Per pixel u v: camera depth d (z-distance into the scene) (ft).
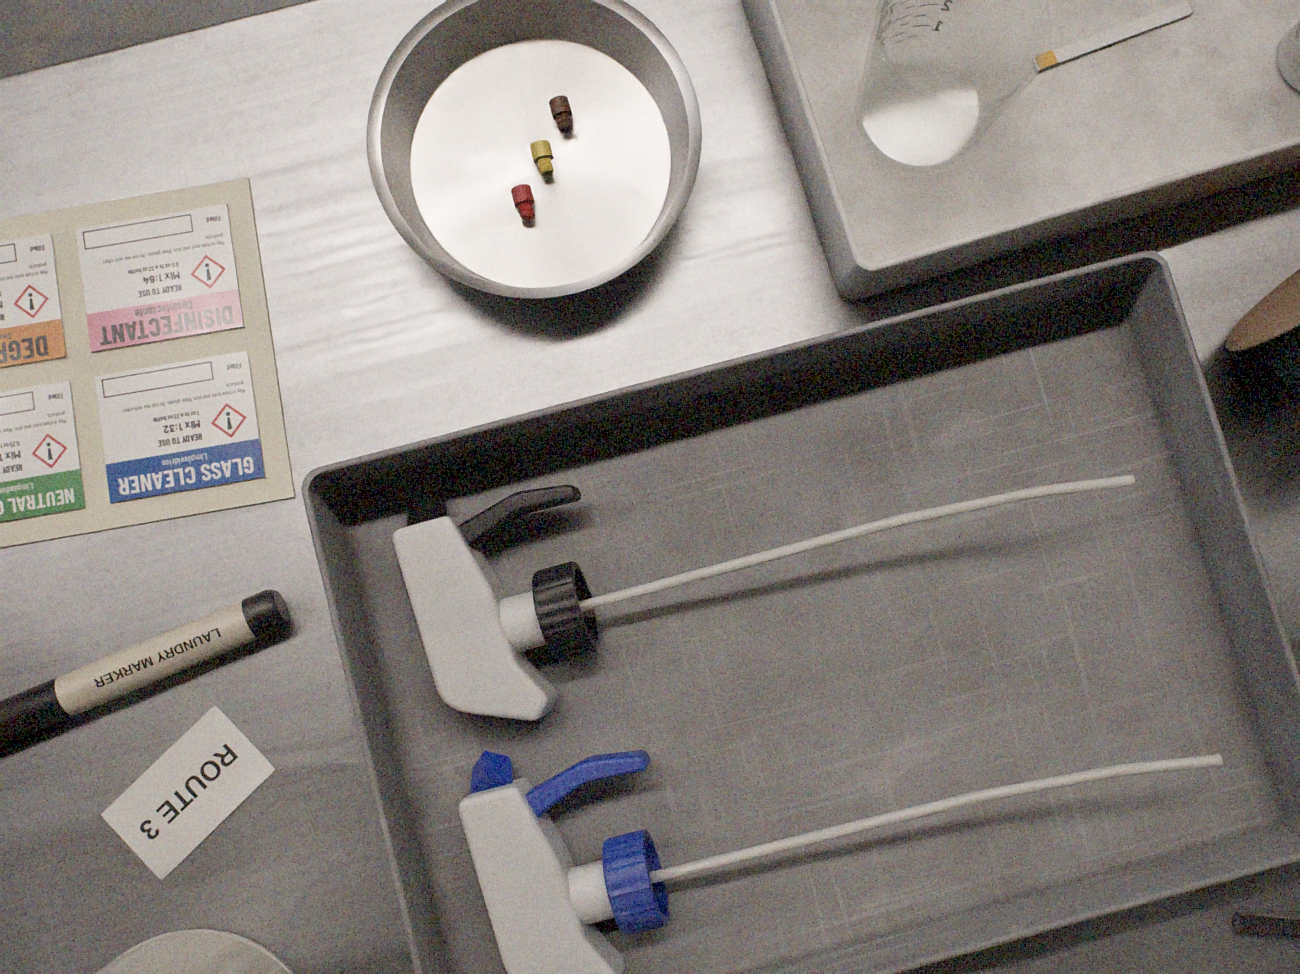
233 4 4.748
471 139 1.613
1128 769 1.384
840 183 1.604
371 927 1.508
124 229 1.598
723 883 1.505
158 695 1.539
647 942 1.497
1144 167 1.607
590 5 1.554
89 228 1.598
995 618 1.541
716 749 1.523
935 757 1.522
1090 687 1.532
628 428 1.568
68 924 1.508
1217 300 1.597
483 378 1.585
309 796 1.526
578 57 1.626
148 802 1.522
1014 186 1.604
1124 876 1.460
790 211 1.610
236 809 1.524
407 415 1.579
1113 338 1.581
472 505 1.556
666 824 1.513
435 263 1.502
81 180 1.614
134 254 1.594
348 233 1.606
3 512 1.557
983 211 1.600
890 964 1.370
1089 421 1.569
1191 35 1.627
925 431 1.567
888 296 1.597
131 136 1.620
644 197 1.605
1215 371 1.586
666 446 1.565
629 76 1.623
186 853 1.515
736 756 1.522
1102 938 1.507
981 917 1.450
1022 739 1.524
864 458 1.564
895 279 1.531
